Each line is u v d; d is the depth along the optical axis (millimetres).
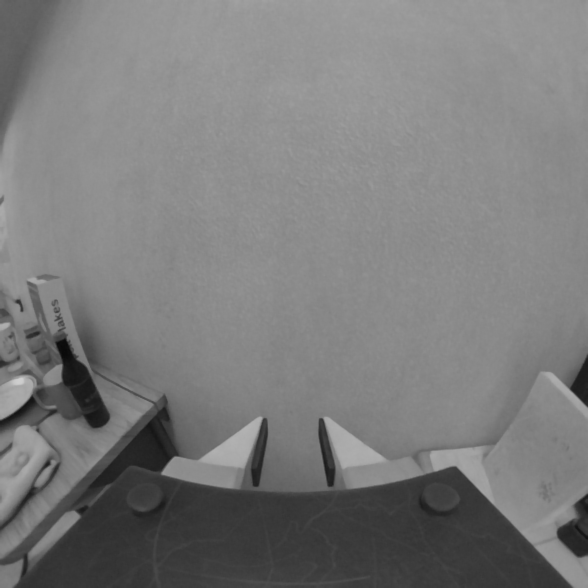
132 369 401
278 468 395
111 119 235
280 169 221
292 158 215
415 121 172
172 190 254
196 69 191
